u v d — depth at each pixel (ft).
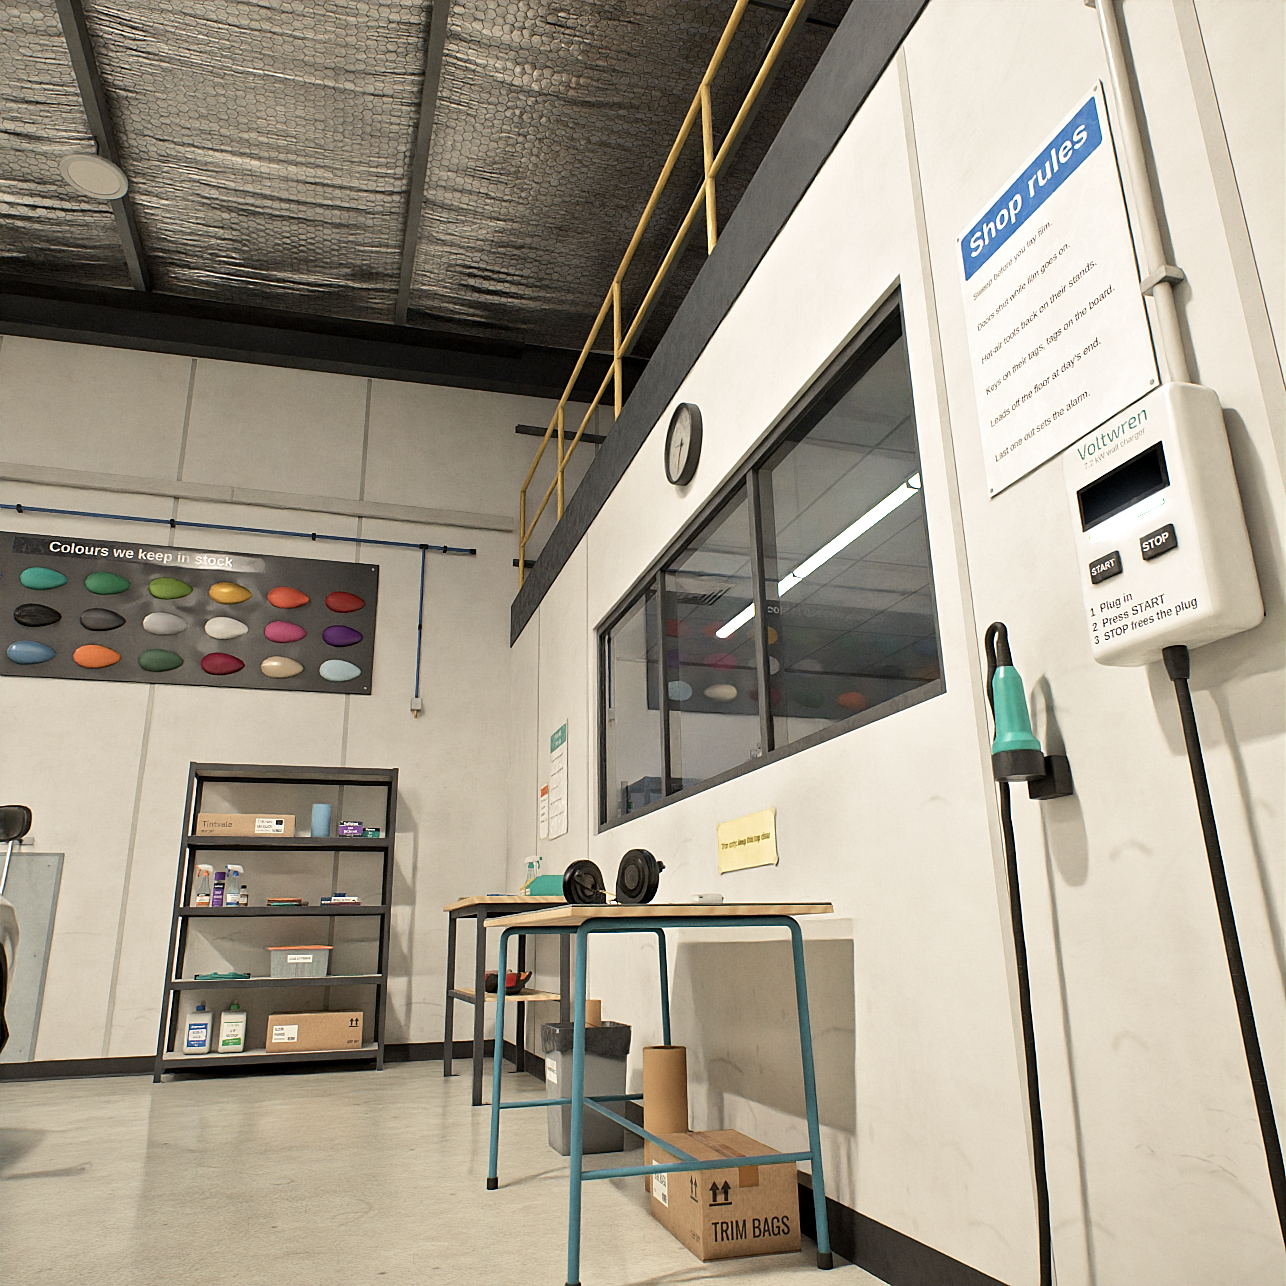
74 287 21.445
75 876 19.287
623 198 20.868
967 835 6.220
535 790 19.331
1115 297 5.294
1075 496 5.015
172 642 20.989
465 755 22.242
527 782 20.170
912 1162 6.535
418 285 23.419
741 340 10.520
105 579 20.792
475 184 20.280
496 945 21.276
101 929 19.164
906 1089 6.659
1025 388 5.955
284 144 19.016
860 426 13.374
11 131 18.390
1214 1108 4.392
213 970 19.537
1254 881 4.282
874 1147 6.982
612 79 17.939
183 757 20.479
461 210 20.986
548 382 25.295
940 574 6.702
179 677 20.832
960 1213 6.025
